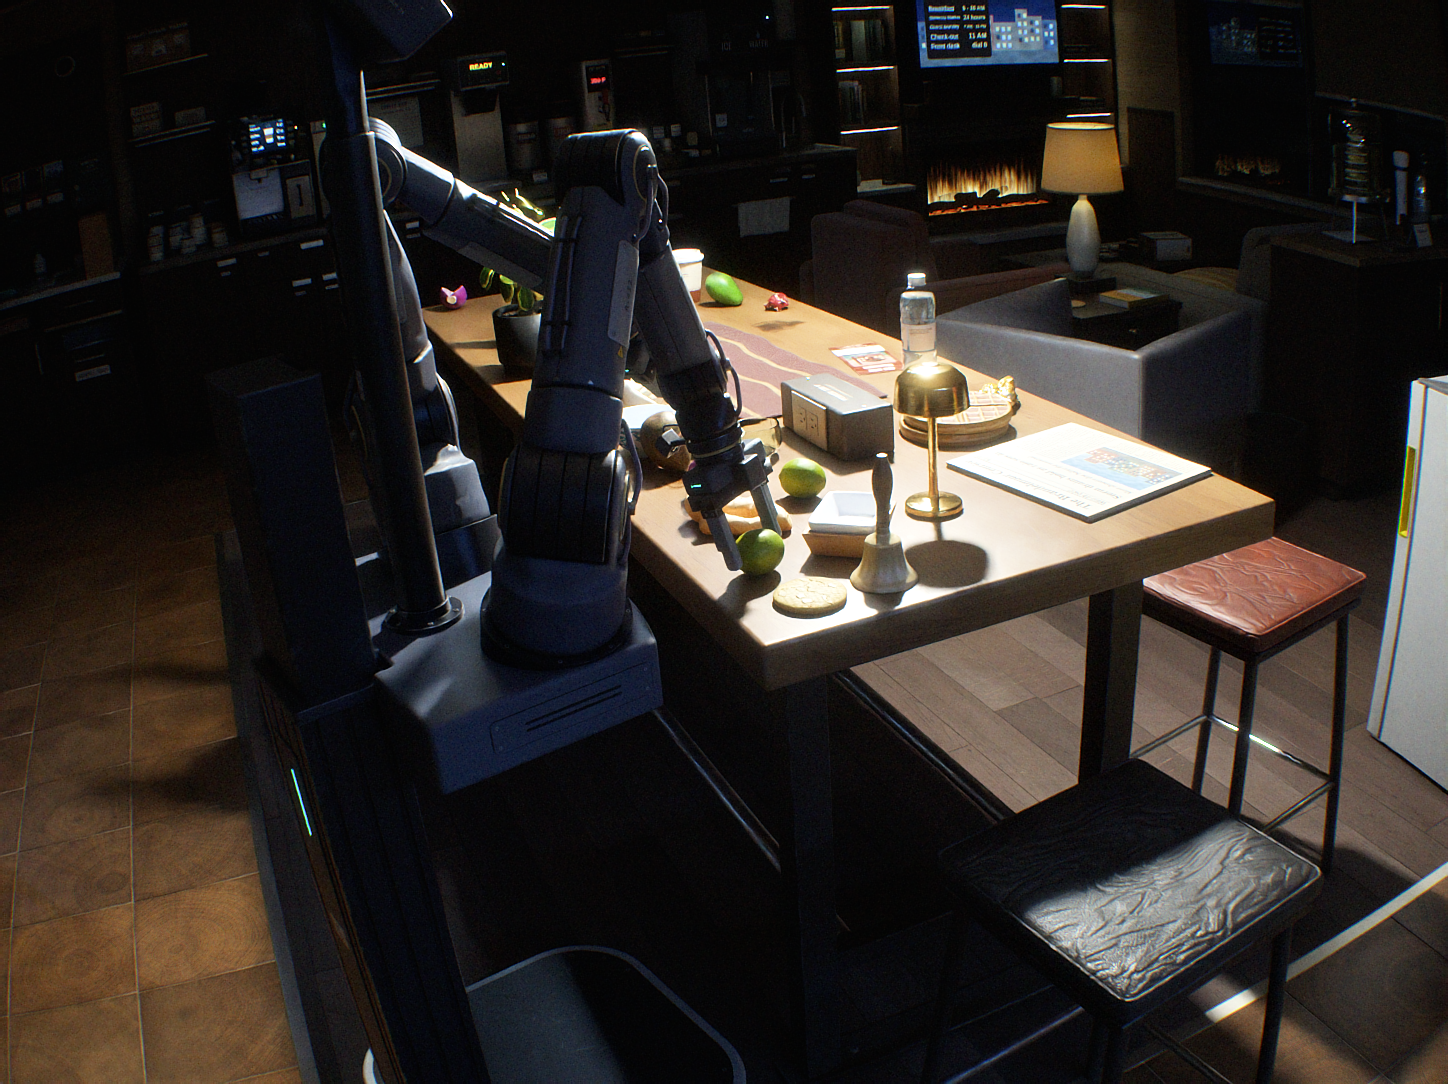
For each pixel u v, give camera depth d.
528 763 2.958
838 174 6.241
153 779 2.980
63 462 5.379
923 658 3.261
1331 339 3.754
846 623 1.460
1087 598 3.486
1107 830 1.478
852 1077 1.980
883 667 3.237
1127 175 7.275
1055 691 3.047
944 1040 1.599
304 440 1.203
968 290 4.523
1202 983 1.288
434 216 1.356
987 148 6.955
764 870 2.520
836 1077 1.973
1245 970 2.077
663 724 2.592
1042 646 3.259
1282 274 3.890
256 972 2.303
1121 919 1.324
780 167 6.079
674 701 3.171
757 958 2.279
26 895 2.526
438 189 1.347
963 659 3.237
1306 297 3.812
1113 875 1.404
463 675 1.281
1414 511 2.433
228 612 3.874
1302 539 3.708
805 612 1.482
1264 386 4.135
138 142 5.252
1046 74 6.915
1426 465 2.360
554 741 1.278
